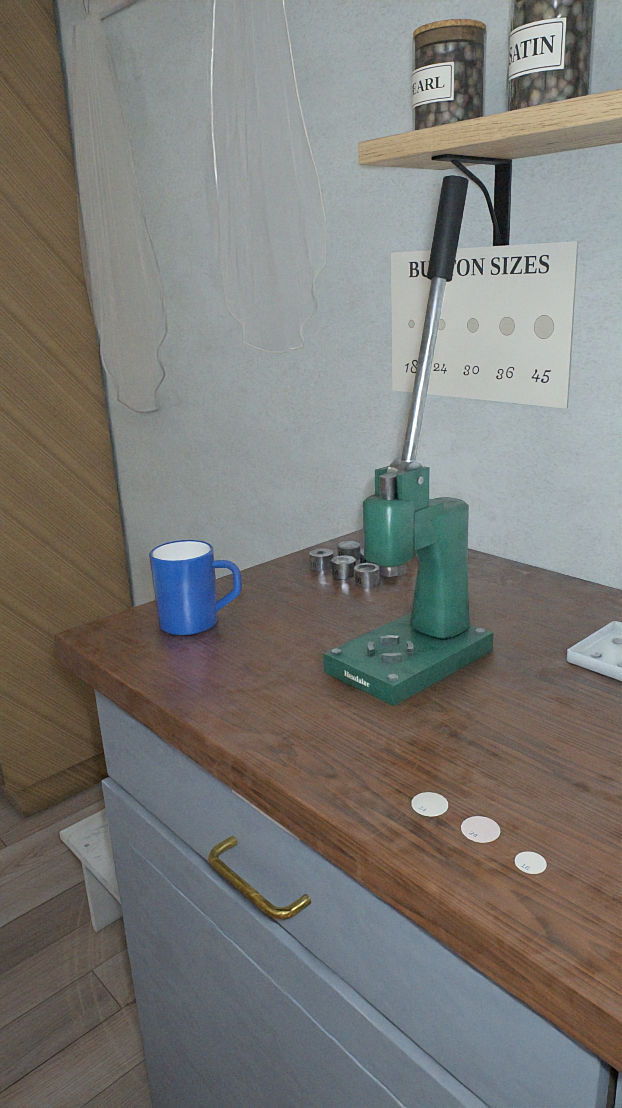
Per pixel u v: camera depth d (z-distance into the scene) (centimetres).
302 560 115.8
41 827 199.7
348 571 107.9
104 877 147.2
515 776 65.2
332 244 124.3
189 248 152.2
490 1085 58.0
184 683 82.6
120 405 188.3
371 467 130.5
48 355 179.0
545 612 95.1
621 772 65.1
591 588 101.3
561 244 95.8
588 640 85.3
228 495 163.9
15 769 196.1
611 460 98.6
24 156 166.3
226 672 84.4
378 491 77.7
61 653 95.2
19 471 180.3
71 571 194.6
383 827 60.0
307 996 75.1
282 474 148.7
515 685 79.1
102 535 198.2
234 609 100.1
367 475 131.7
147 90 149.4
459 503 82.5
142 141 154.7
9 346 172.8
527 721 72.9
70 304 179.8
